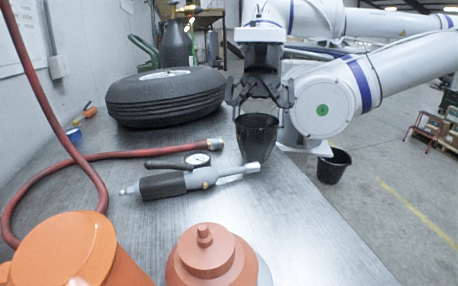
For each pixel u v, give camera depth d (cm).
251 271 14.6
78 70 73.8
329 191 161.3
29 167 37.2
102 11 99.0
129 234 23.8
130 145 46.4
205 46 1252.9
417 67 33.4
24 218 23.4
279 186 32.7
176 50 103.6
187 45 105.9
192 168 30.2
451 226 108.6
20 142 37.7
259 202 29.6
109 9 111.5
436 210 126.1
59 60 52.2
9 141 33.6
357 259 19.8
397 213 131.0
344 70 38.4
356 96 38.2
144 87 47.1
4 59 30.6
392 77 36.1
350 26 44.4
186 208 28.5
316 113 41.5
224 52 784.8
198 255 12.9
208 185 31.5
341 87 37.6
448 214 119.5
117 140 49.1
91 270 8.6
